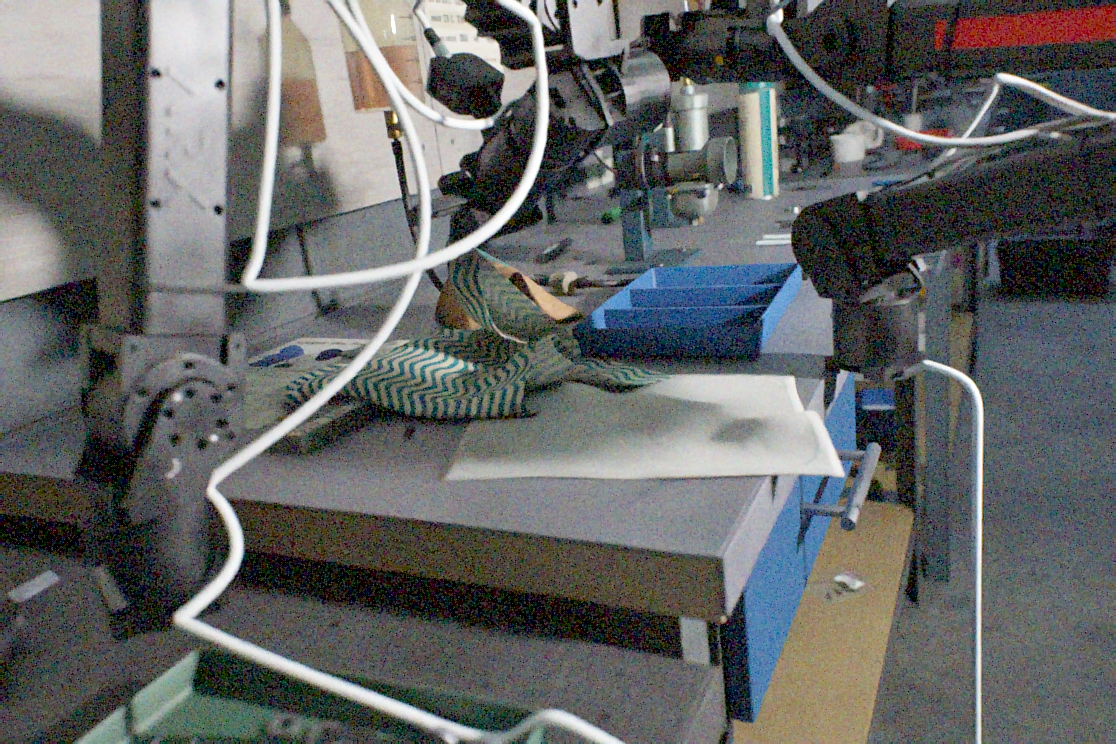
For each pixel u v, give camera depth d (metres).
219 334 0.469
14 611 0.547
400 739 0.436
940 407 1.929
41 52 0.800
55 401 0.854
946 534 2.005
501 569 0.536
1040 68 0.541
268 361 0.962
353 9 0.506
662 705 0.441
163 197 0.439
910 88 3.909
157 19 0.428
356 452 0.674
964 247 3.191
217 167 0.455
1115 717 1.596
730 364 0.770
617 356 0.827
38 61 0.797
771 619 0.644
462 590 0.601
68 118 0.822
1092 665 1.724
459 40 1.382
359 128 1.180
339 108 1.145
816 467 0.553
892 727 1.621
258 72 1.023
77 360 0.872
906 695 1.695
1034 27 0.537
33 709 0.502
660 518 0.517
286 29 1.061
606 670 0.472
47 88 0.804
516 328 0.853
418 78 0.983
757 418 0.592
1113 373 3.113
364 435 0.707
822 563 1.744
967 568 2.075
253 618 0.564
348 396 0.763
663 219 1.501
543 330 0.827
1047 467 2.505
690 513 0.518
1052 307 3.920
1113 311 3.768
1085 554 2.079
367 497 0.593
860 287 0.665
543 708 0.449
